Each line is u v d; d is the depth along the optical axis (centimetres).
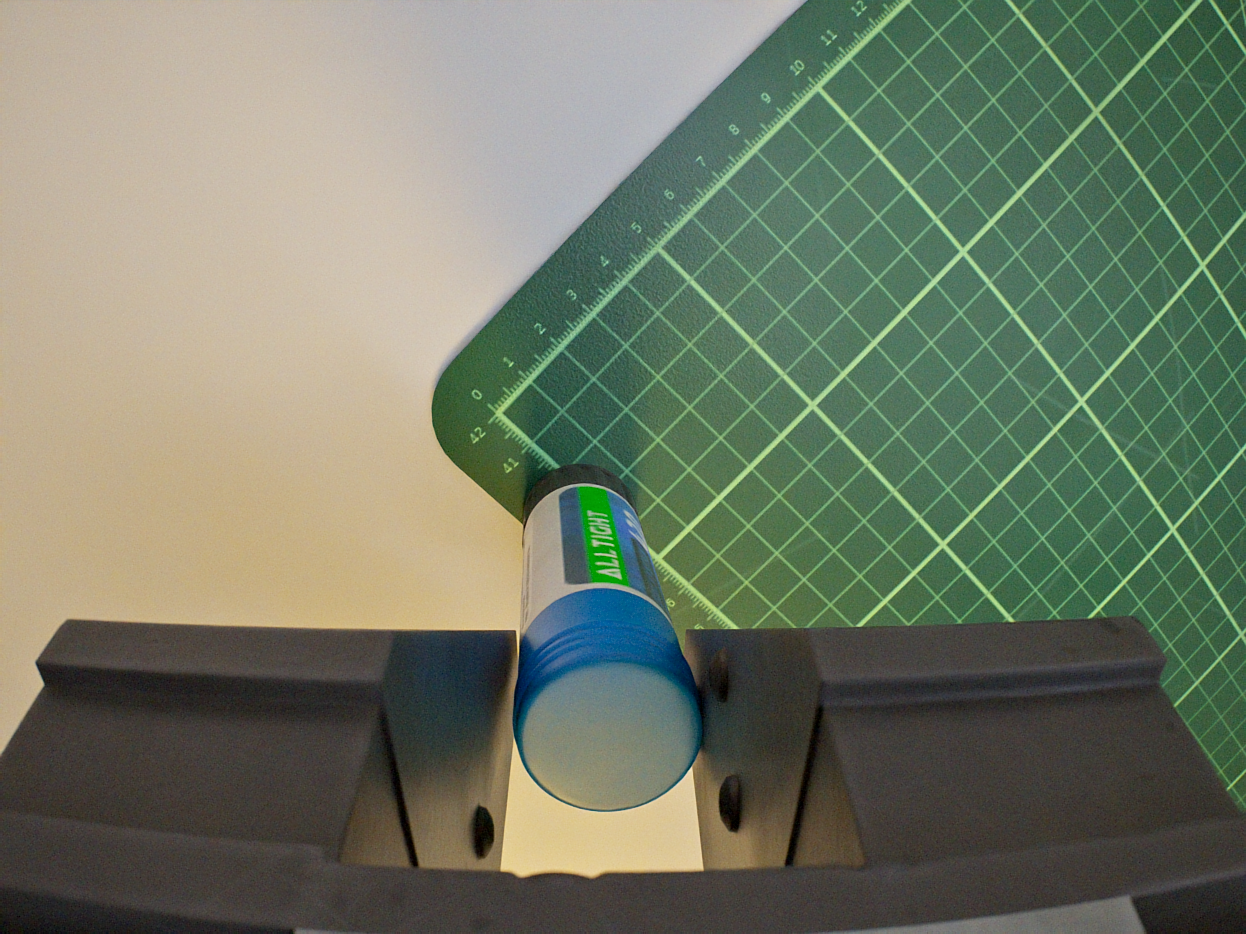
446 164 19.0
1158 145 19.6
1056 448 21.5
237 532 20.8
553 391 20.2
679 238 19.5
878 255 19.9
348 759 5.2
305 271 19.4
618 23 18.5
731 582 21.7
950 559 22.0
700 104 18.8
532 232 19.5
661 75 18.8
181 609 21.2
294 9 17.8
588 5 18.3
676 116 19.1
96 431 19.9
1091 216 20.0
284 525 20.8
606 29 18.5
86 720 5.3
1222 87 19.3
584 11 18.3
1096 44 18.9
